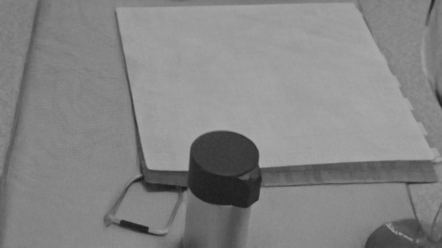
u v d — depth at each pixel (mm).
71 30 684
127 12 704
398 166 603
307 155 599
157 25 694
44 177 567
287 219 559
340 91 653
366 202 577
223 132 493
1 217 539
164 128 607
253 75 658
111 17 702
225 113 624
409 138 624
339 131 620
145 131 603
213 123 615
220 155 479
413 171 602
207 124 614
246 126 616
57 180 566
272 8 727
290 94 646
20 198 552
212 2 731
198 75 653
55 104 619
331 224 559
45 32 680
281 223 556
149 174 568
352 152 606
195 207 491
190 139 601
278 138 609
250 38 692
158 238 539
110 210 552
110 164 581
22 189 558
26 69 649
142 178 575
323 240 549
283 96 643
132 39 678
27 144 588
